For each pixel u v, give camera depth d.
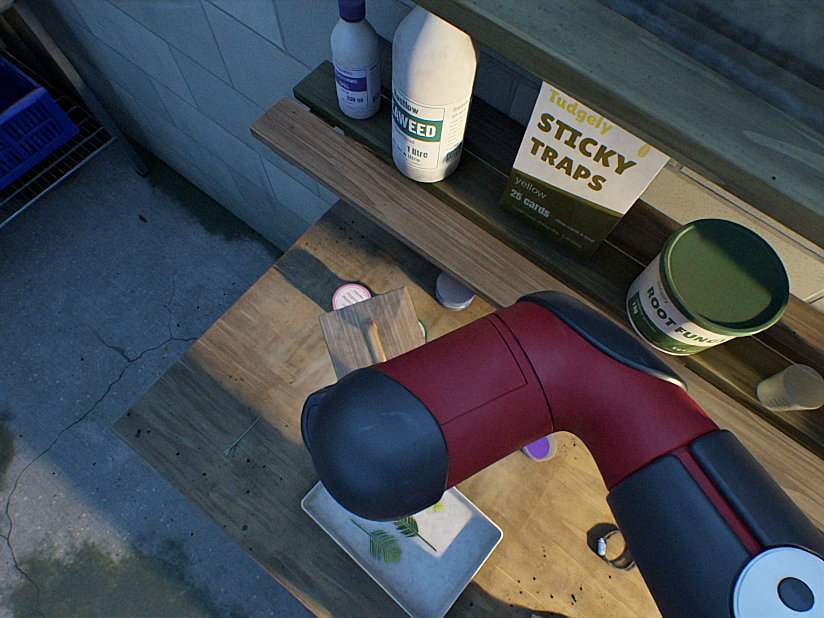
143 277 1.924
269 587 1.582
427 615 0.809
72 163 2.082
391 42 0.704
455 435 0.267
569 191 0.519
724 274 0.485
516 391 0.269
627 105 0.254
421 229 0.596
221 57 1.062
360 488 0.256
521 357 0.272
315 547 0.837
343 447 0.257
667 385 0.256
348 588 0.819
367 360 0.657
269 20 0.849
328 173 0.615
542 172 0.521
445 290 0.973
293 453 0.888
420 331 0.664
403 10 0.646
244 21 0.900
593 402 0.264
